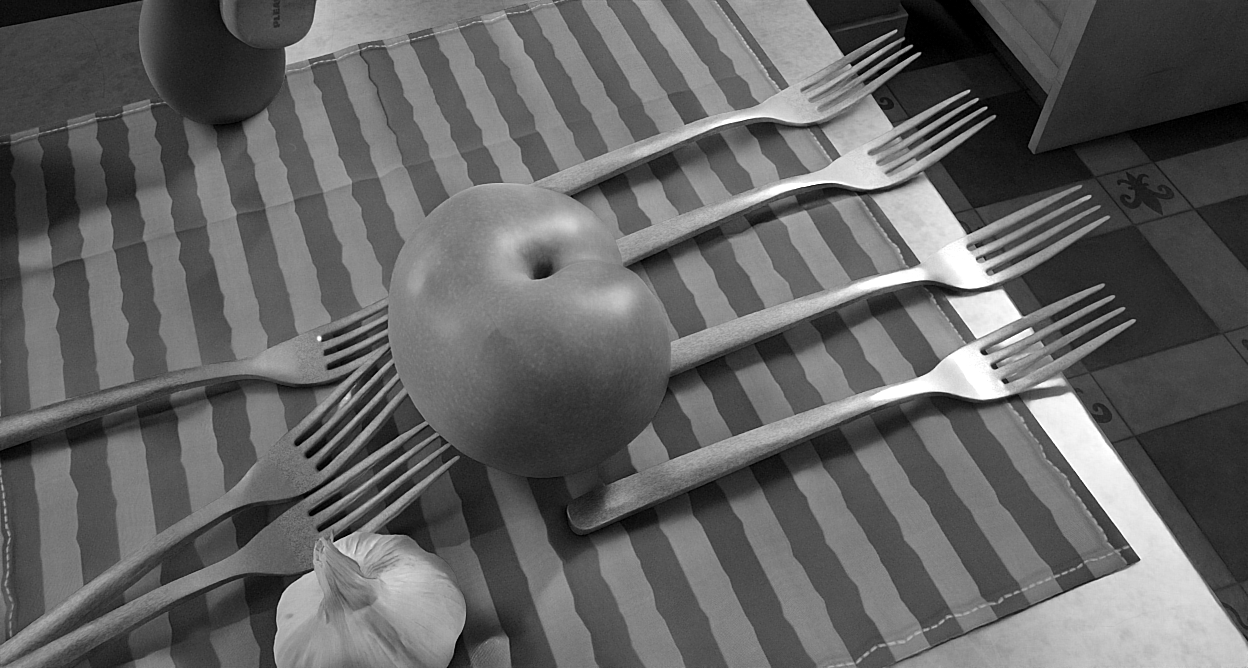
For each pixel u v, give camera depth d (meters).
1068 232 1.541
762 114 0.438
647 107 0.452
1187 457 1.318
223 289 0.396
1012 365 0.366
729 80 0.461
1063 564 0.326
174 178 0.431
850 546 0.331
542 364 0.288
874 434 0.355
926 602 0.320
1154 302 1.462
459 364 0.293
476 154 0.436
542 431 0.295
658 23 0.485
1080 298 0.371
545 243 0.314
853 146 0.437
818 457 0.350
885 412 0.360
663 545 0.332
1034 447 0.351
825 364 0.372
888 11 1.683
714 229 0.409
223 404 0.364
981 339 0.373
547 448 0.300
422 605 0.283
